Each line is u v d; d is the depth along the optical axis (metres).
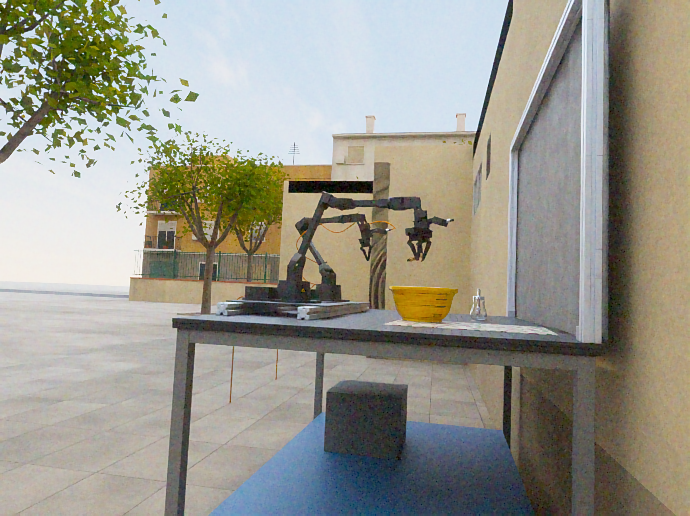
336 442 2.132
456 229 6.907
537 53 2.399
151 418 3.366
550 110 1.864
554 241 1.705
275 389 4.523
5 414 3.303
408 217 7.048
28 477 2.278
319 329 1.268
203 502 2.099
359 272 9.382
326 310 1.741
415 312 1.654
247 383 4.747
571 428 1.610
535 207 2.136
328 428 2.144
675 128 0.959
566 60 1.617
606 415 1.290
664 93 1.012
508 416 2.579
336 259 9.487
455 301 6.832
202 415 3.503
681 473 0.895
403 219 7.059
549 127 1.879
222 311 1.587
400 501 1.658
